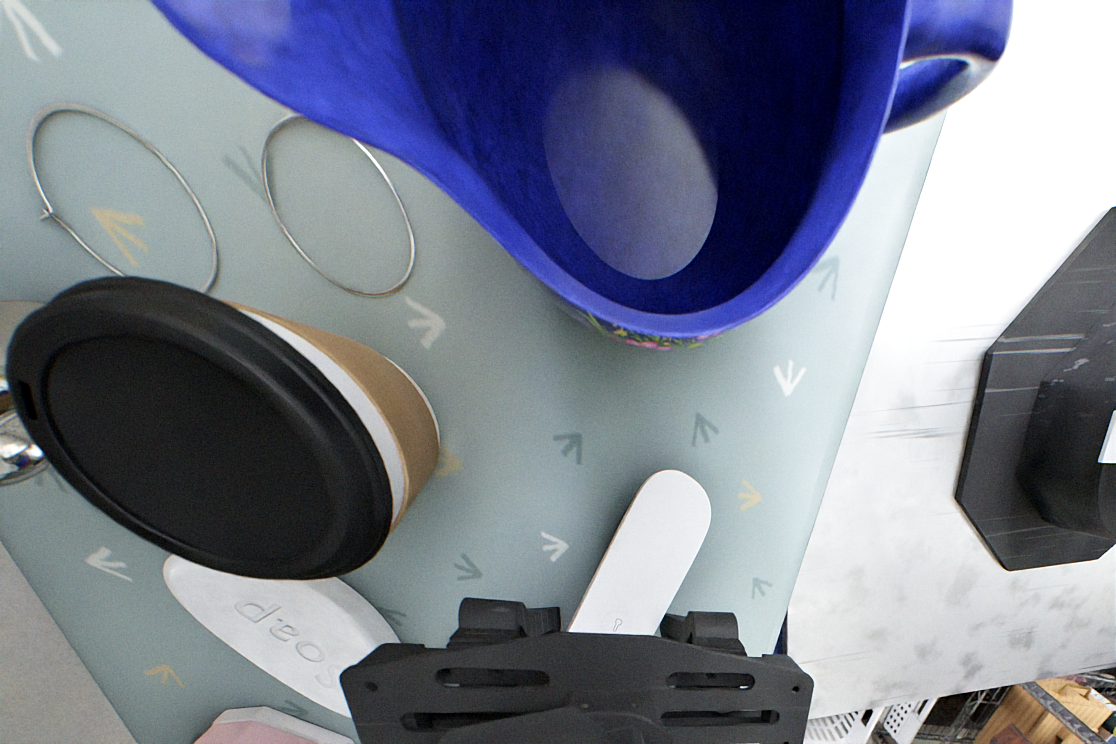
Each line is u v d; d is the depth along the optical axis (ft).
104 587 0.686
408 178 0.512
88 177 0.470
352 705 0.457
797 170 0.469
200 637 0.755
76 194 0.475
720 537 0.826
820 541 1.144
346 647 0.731
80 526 0.638
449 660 0.459
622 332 0.426
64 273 0.504
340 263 0.539
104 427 0.346
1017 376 0.977
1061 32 0.714
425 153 0.278
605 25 0.471
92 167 0.467
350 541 0.428
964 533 1.211
